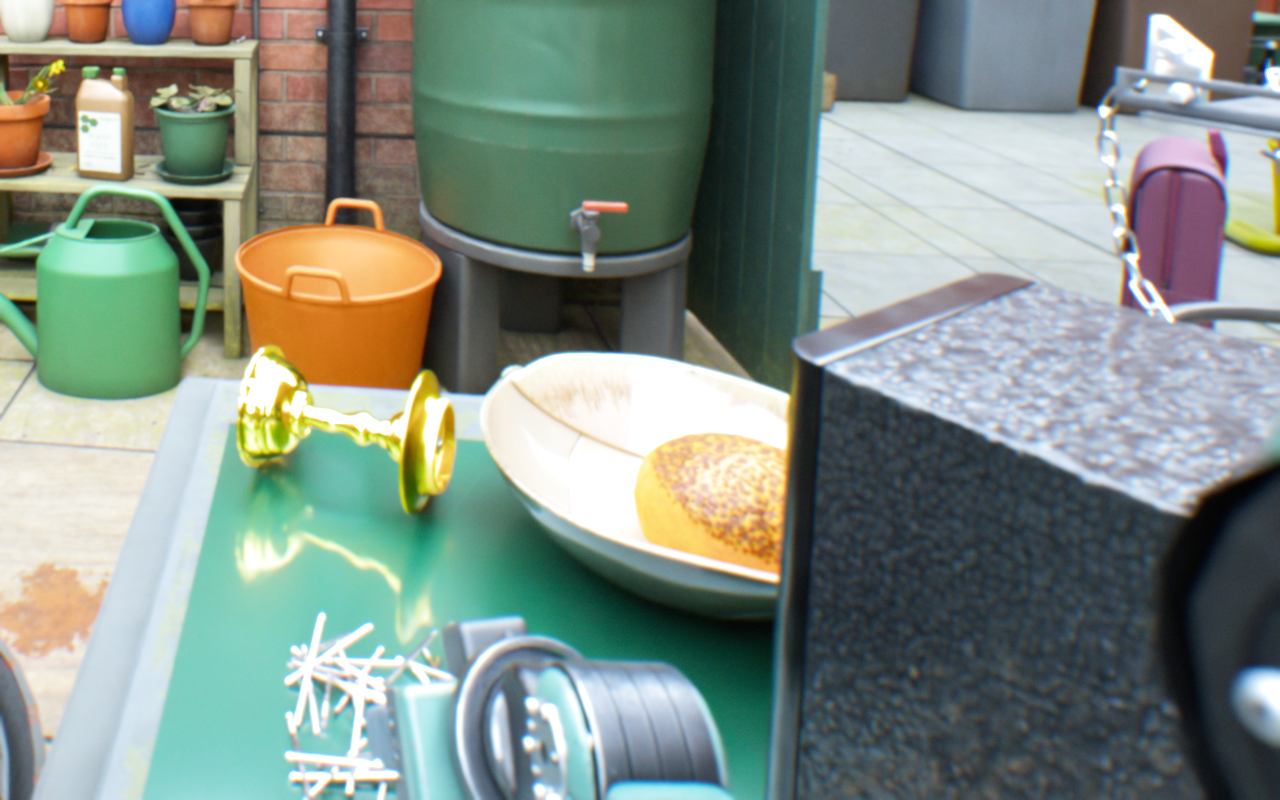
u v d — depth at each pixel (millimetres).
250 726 472
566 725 261
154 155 2458
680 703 263
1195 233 1947
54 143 2490
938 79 4597
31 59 2476
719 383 677
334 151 2297
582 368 703
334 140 2295
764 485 536
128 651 542
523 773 295
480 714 325
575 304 2348
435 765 334
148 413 1858
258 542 606
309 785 441
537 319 2189
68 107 2475
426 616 544
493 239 1820
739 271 1997
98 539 1494
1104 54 4401
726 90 2063
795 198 1773
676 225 1802
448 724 329
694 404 681
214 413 761
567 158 1722
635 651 518
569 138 1716
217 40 2240
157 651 521
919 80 4754
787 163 1803
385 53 2355
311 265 2087
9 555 1458
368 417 653
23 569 1428
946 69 4532
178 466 718
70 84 2468
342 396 784
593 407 690
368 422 650
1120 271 2545
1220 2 4212
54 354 1928
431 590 564
